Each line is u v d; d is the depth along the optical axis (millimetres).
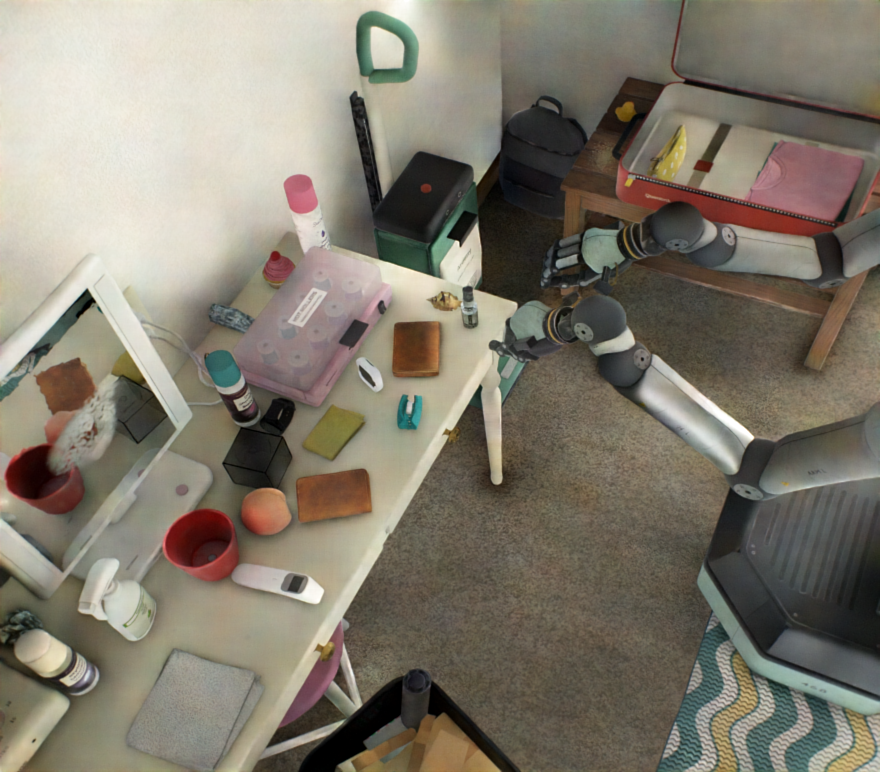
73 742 1503
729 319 2742
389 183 2222
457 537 2443
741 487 1522
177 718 1496
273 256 1898
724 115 2463
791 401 2587
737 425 1508
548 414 2617
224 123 1740
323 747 1722
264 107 1831
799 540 2106
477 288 2580
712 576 2155
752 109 2416
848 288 2340
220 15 1632
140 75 1514
